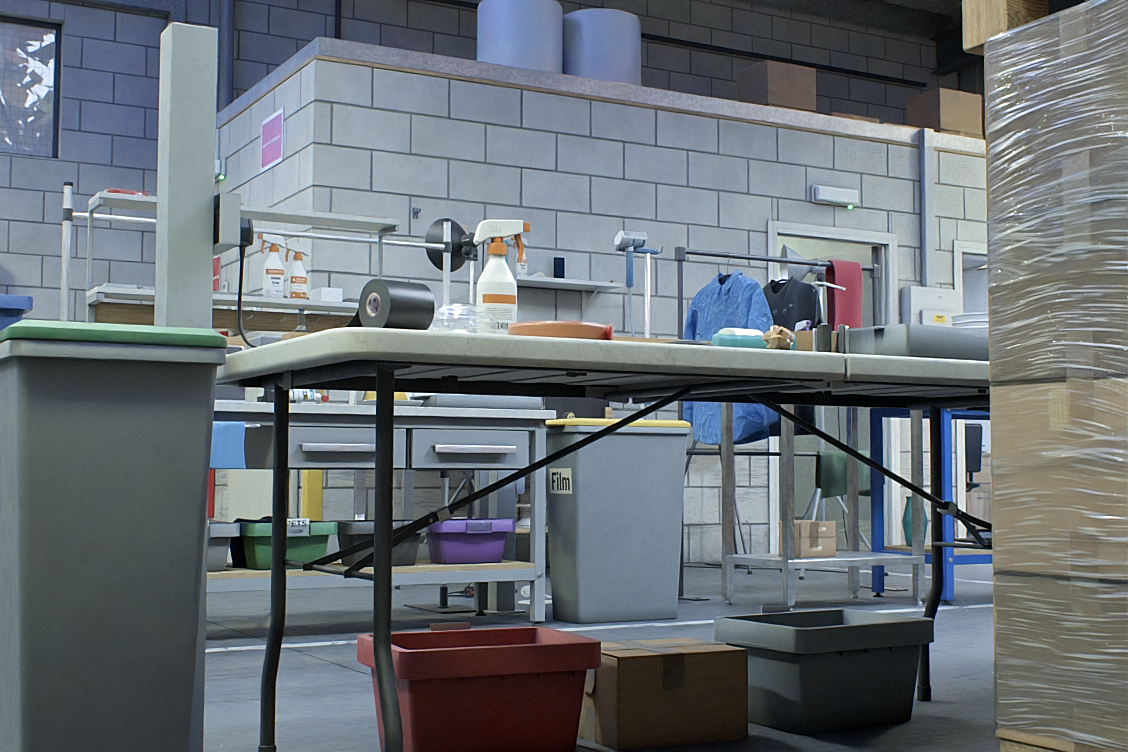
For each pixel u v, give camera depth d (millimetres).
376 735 2947
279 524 2619
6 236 9949
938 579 3383
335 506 7535
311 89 7647
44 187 10089
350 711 3242
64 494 1858
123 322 4888
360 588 6665
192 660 1937
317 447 4632
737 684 2914
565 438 5194
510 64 8864
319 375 2435
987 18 2241
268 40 10944
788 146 9129
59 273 10105
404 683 2592
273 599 2611
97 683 1875
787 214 9095
